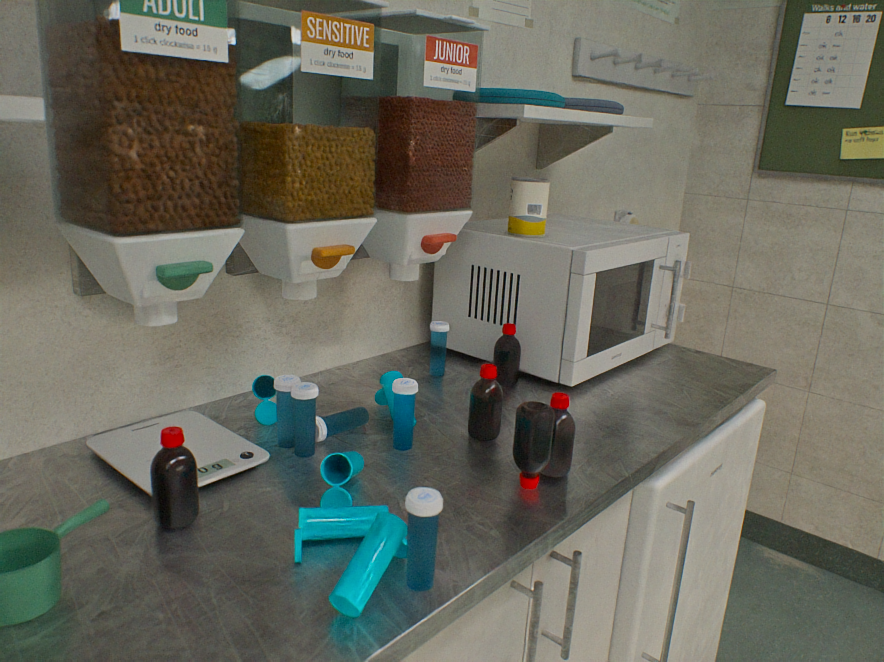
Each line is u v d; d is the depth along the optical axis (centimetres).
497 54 153.2
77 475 90.9
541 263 128.6
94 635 63.3
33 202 90.1
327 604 69.2
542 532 83.9
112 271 85.0
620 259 132.4
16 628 63.5
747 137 229.1
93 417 102.5
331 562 75.9
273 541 79.1
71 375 98.7
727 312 243.4
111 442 96.6
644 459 104.5
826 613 213.6
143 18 75.5
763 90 223.4
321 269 105.7
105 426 104.2
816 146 215.2
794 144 219.2
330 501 84.3
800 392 231.8
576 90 179.9
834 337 222.1
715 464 130.9
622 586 118.0
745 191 232.4
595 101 146.7
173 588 70.3
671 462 118.5
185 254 86.8
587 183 194.4
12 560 69.0
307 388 97.1
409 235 117.0
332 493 84.5
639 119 154.4
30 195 89.6
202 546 77.4
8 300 90.4
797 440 235.1
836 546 232.0
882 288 210.9
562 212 187.9
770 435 240.8
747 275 236.7
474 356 143.5
